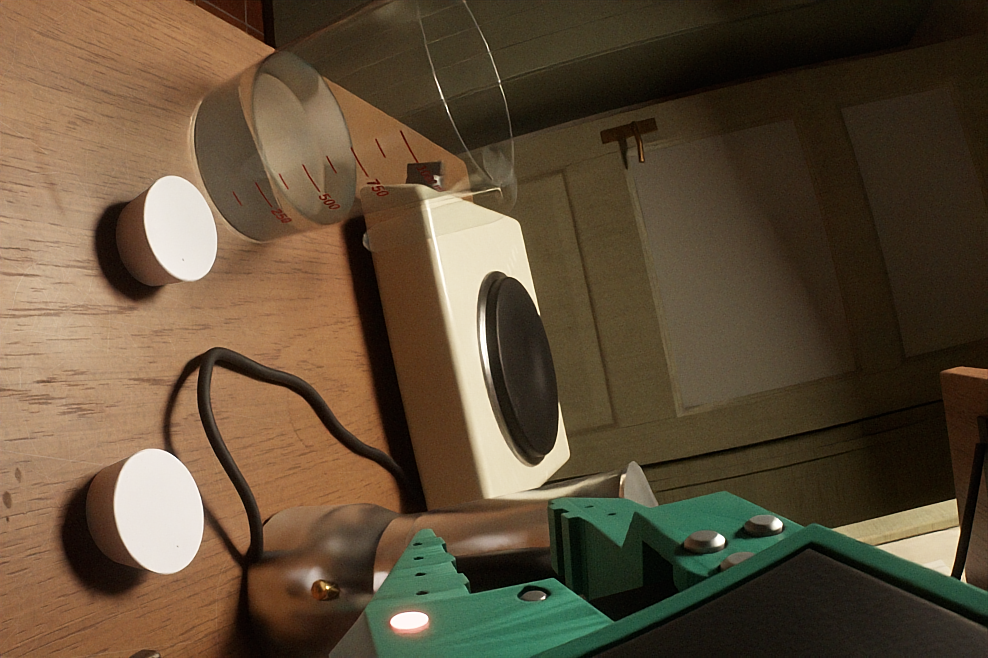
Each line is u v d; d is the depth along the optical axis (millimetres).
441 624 83
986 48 1573
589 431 1908
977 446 446
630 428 1869
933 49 1621
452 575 118
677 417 1830
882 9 1562
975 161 1588
